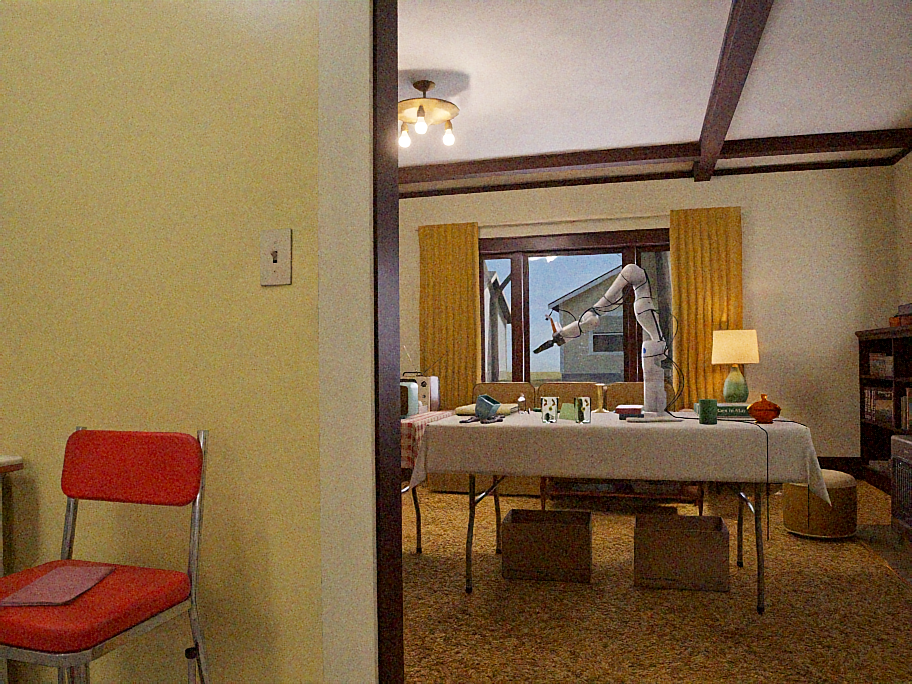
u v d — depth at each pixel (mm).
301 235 1363
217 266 1413
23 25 1577
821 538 3687
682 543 2925
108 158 1496
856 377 5378
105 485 1314
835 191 5444
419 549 3549
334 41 1332
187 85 1444
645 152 5115
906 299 5140
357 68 1317
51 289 1532
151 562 1445
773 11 3057
